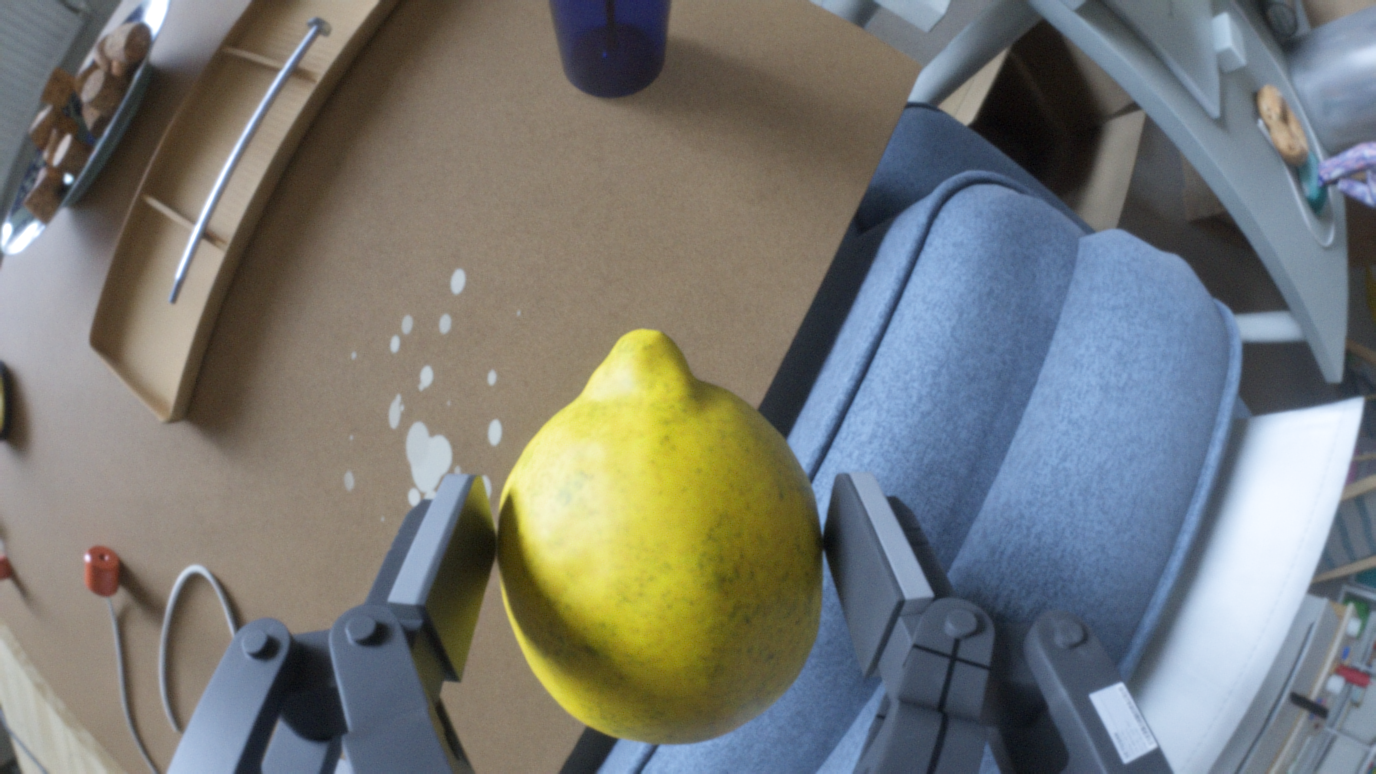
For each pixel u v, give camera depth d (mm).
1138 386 157
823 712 196
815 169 244
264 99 197
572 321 237
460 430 235
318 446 228
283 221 219
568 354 238
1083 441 162
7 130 494
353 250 225
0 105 412
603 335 239
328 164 220
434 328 231
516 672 243
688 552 92
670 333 242
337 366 227
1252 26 288
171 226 206
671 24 234
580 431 105
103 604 210
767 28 238
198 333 203
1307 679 771
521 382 237
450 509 95
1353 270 1304
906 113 390
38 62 487
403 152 224
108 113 167
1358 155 204
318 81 201
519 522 102
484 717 242
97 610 209
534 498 101
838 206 246
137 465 213
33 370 194
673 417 103
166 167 202
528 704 244
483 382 235
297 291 222
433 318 231
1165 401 154
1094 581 154
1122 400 158
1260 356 1171
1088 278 181
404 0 217
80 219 195
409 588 77
